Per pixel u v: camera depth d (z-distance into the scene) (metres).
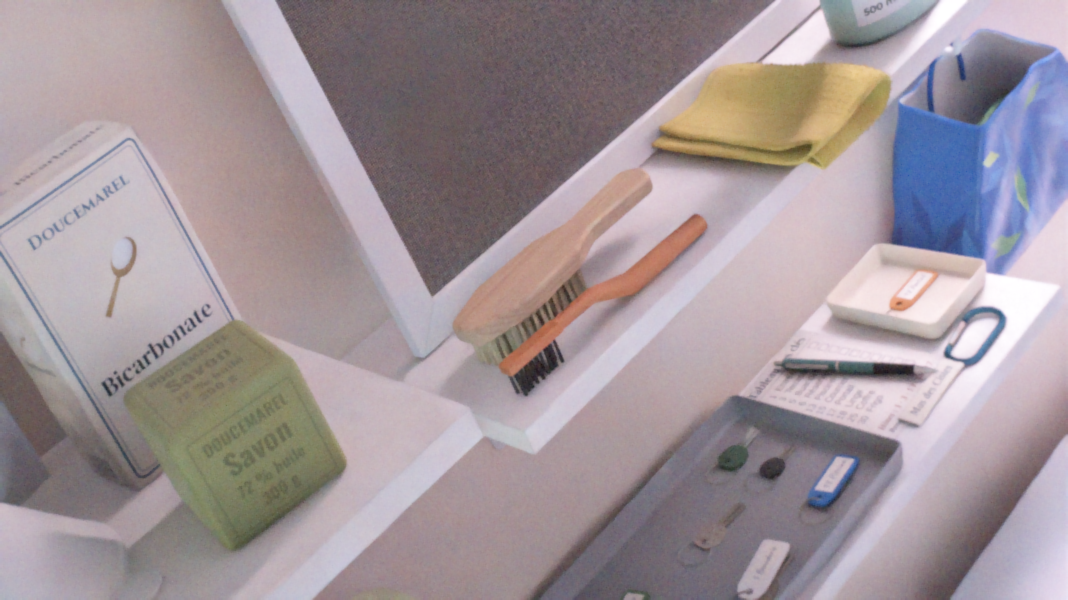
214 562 0.642
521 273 0.854
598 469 1.090
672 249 0.861
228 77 0.845
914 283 1.219
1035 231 1.290
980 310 1.156
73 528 0.662
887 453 1.052
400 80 0.928
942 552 1.434
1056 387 1.556
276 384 0.633
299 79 0.816
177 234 0.721
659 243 0.864
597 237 0.879
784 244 1.213
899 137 1.261
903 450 1.060
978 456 1.462
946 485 1.426
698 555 1.040
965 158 1.225
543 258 0.859
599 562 1.070
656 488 1.107
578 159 1.037
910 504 1.386
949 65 1.308
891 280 1.240
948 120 1.227
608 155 0.968
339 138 0.834
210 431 0.620
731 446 1.124
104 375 0.698
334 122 0.831
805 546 1.008
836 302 1.230
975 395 1.084
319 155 0.826
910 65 0.982
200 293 0.733
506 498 1.029
